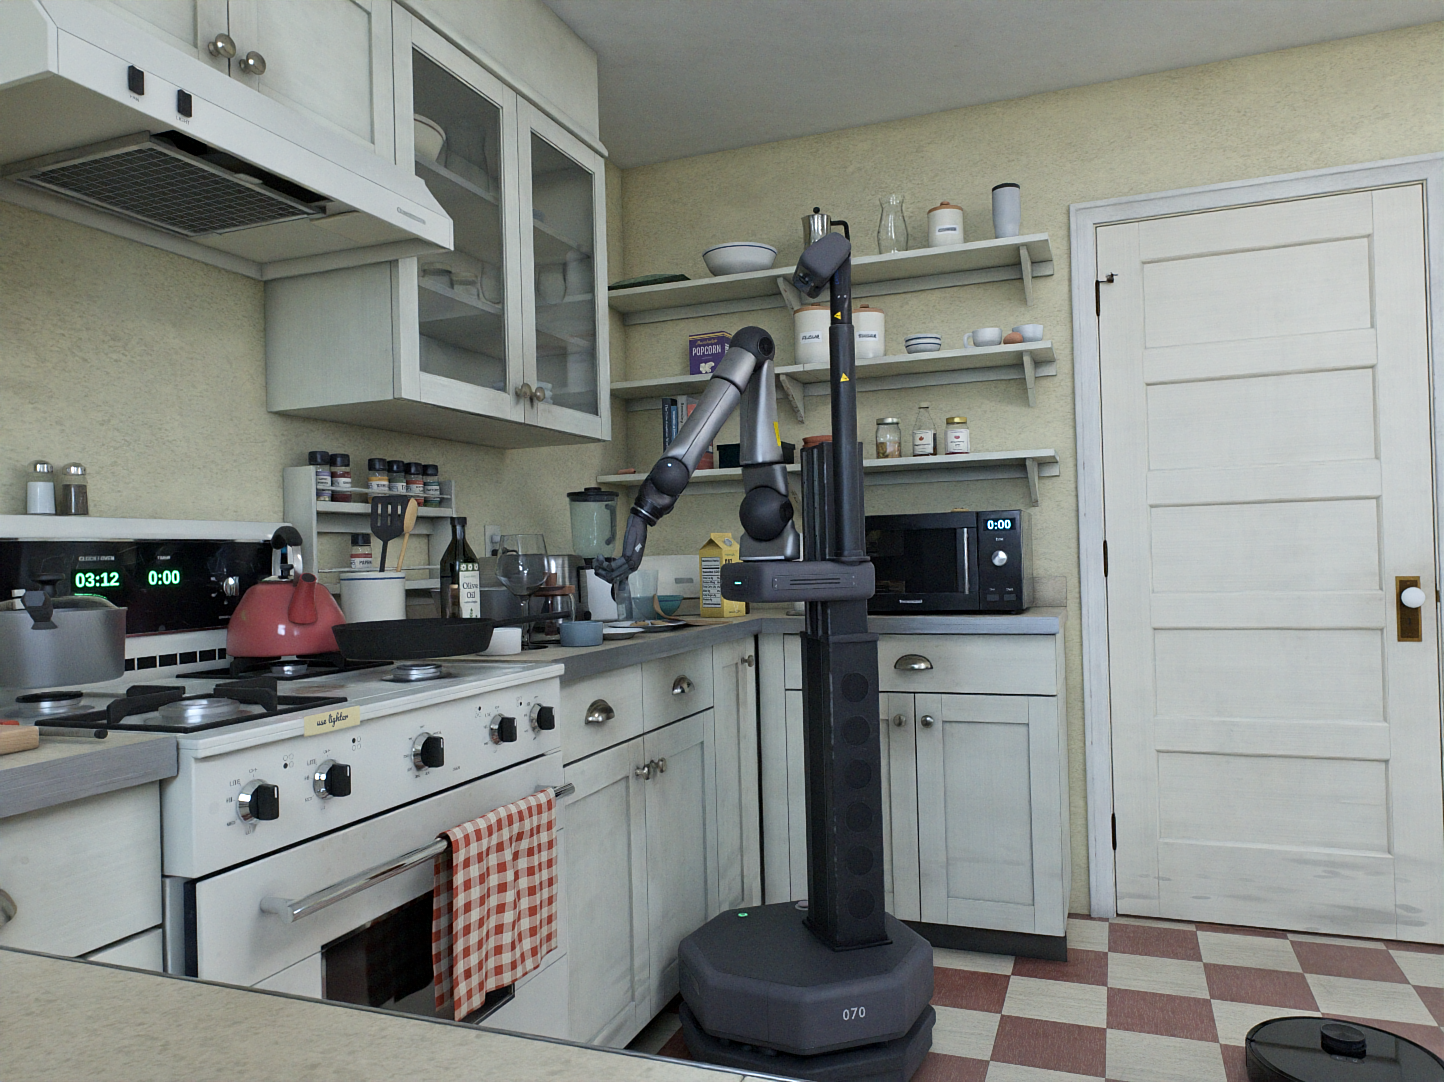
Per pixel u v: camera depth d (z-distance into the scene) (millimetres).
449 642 1601
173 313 1836
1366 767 2752
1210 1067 2100
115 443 1722
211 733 1116
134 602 1656
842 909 2129
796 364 3135
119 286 1738
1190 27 2677
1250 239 2842
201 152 1600
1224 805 2877
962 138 3125
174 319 1838
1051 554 3031
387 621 1792
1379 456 2732
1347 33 2730
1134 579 2950
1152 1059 2139
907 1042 2018
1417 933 2699
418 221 1768
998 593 2686
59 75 1169
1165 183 2918
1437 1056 1964
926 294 3165
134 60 1265
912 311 3181
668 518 3483
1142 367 2943
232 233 1824
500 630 1982
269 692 1245
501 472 2805
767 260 3191
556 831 1752
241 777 1133
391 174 1758
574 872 1906
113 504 1716
